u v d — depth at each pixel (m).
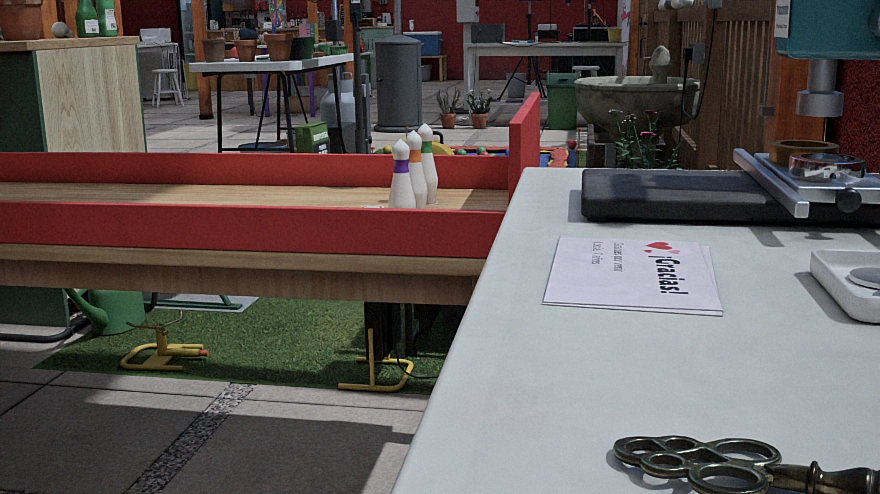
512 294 0.498
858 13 0.635
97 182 1.892
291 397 2.128
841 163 0.629
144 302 2.841
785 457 0.306
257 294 1.359
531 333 0.435
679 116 3.349
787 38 0.655
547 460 0.308
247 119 8.556
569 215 0.699
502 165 1.726
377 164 1.771
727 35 3.032
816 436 0.321
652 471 0.287
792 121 1.726
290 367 2.315
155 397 2.133
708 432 0.327
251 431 1.949
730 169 2.920
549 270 0.545
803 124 1.724
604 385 0.371
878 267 0.520
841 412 0.340
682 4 3.359
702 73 3.170
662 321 0.449
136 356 2.405
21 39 2.535
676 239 0.617
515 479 0.296
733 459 0.291
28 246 1.362
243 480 1.736
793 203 0.587
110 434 1.937
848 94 1.656
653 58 3.477
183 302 2.836
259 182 1.826
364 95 5.192
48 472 1.768
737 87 2.826
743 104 2.728
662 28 5.556
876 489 0.259
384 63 7.187
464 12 8.465
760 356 0.400
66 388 2.190
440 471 0.302
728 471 0.286
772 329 0.434
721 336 0.426
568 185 0.827
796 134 1.731
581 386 0.371
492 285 0.516
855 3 0.633
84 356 2.398
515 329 0.441
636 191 0.683
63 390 2.177
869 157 1.526
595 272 0.532
